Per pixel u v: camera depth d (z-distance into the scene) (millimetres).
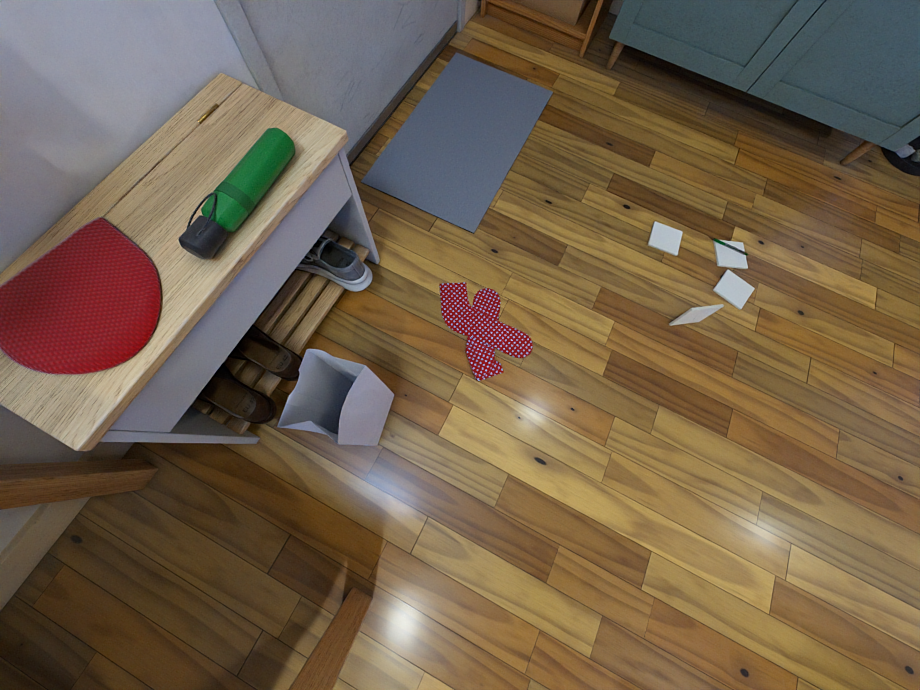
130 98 542
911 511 895
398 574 785
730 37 1088
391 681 724
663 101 1317
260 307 636
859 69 1019
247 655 723
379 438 870
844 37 981
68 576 747
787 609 809
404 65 1157
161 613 737
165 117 597
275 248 601
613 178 1184
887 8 905
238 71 673
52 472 607
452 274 1032
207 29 594
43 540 734
